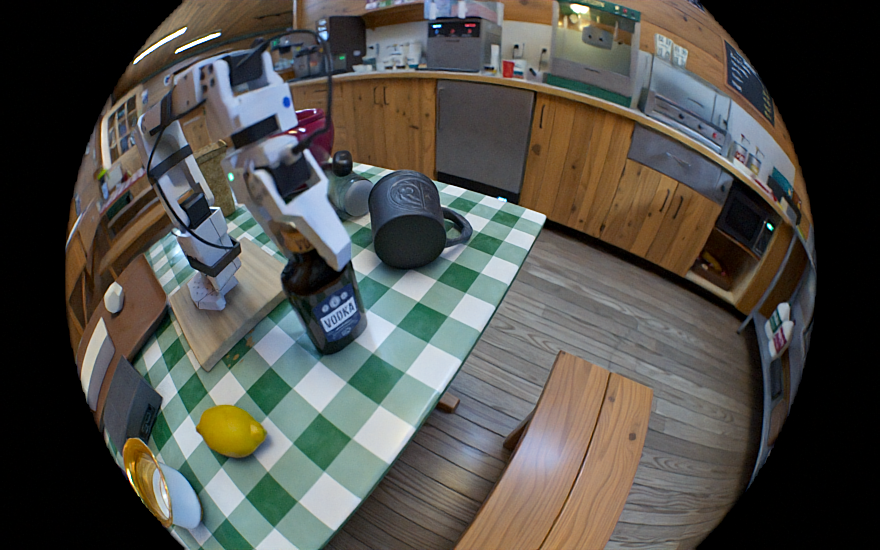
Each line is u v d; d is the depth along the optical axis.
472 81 1.373
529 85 1.183
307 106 2.079
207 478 0.140
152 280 0.310
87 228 0.363
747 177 0.698
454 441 0.834
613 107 1.020
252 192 0.150
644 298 1.311
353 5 1.719
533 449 0.434
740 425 0.616
